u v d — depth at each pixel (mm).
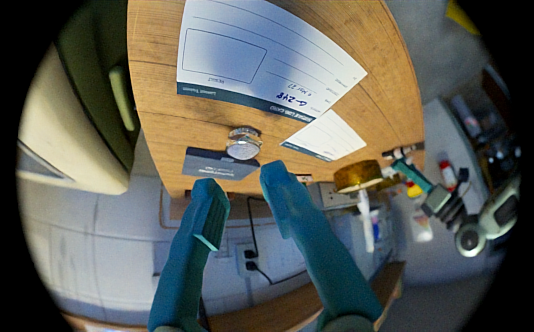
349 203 423
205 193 79
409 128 155
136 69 56
